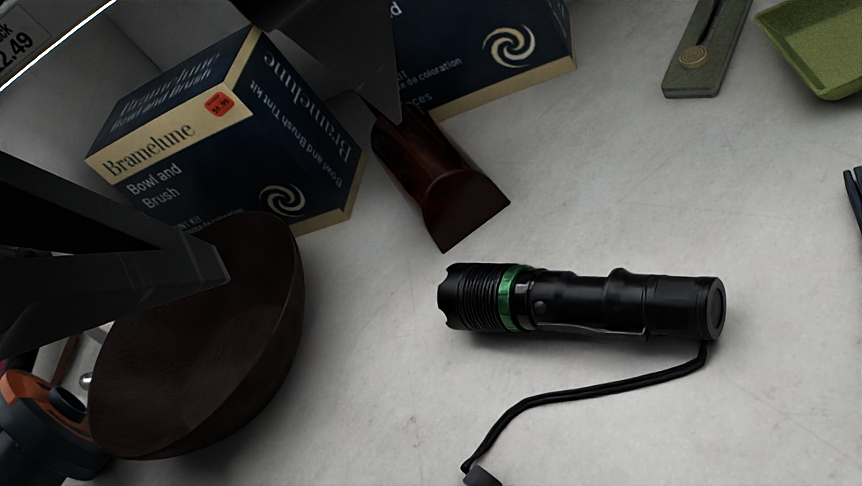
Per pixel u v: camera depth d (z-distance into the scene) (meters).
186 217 0.528
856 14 0.376
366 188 0.523
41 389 0.495
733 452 0.306
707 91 0.402
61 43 0.503
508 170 0.458
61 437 0.462
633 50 0.458
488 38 0.459
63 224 0.146
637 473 0.323
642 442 0.328
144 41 0.570
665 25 0.456
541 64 0.474
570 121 0.453
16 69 0.345
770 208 0.352
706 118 0.400
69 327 0.142
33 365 0.630
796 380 0.306
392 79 0.137
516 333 0.392
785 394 0.306
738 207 0.361
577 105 0.457
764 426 0.304
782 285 0.329
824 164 0.348
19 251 0.307
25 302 0.123
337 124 0.512
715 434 0.313
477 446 0.371
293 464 0.427
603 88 0.454
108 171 0.491
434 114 0.514
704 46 0.423
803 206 0.343
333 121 0.509
